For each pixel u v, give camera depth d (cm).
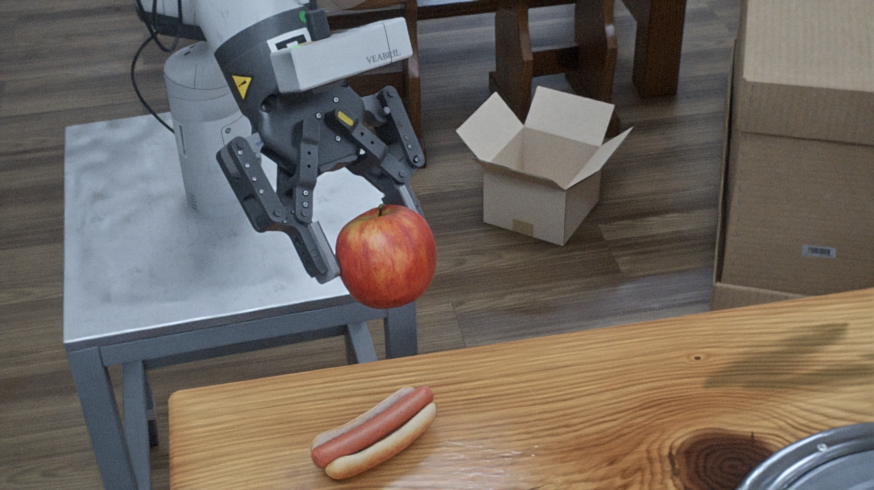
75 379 138.5
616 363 116.6
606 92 279.6
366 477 105.9
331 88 77.0
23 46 325.6
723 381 114.2
